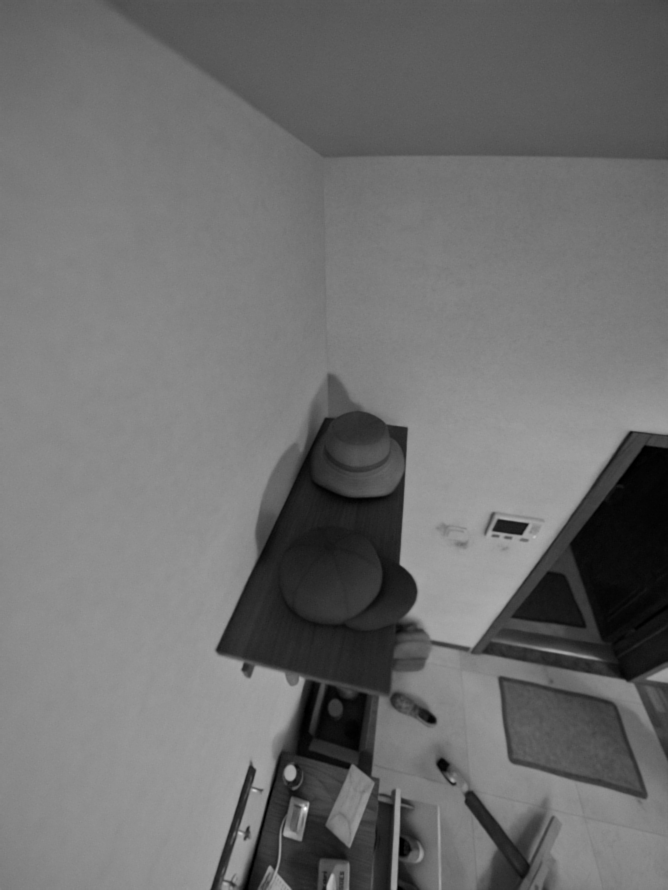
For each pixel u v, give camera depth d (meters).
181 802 0.445
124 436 0.278
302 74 0.309
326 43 0.253
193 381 0.366
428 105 0.386
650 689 1.924
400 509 0.761
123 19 0.215
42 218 0.189
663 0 0.188
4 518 0.191
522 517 1.256
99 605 0.271
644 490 2.041
